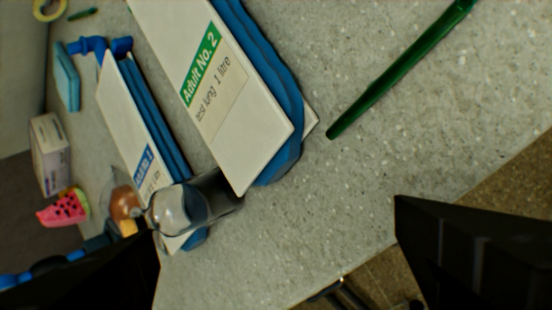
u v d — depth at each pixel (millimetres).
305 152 316
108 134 620
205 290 519
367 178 280
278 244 374
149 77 466
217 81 322
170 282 603
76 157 808
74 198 826
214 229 452
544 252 56
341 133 285
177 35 345
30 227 1377
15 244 1409
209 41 315
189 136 435
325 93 286
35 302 62
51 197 1303
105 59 476
